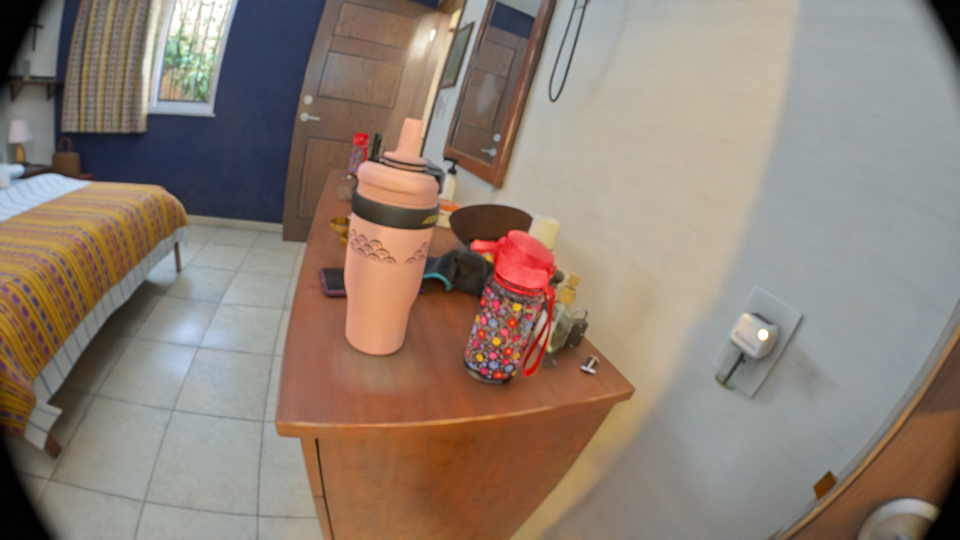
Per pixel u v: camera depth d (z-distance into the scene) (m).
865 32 0.147
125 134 1.526
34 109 0.836
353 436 0.267
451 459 0.367
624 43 0.504
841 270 0.210
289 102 2.104
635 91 0.489
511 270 0.326
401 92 2.290
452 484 0.399
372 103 2.236
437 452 0.350
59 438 0.414
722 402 0.322
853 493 0.092
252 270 1.872
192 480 0.637
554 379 0.410
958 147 0.088
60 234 0.577
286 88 2.043
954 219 0.099
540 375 0.411
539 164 0.746
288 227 2.348
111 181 1.595
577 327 0.476
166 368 0.945
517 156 0.839
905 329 0.140
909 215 0.141
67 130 1.125
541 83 0.758
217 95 1.813
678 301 0.408
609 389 0.414
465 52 1.316
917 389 0.078
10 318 0.292
